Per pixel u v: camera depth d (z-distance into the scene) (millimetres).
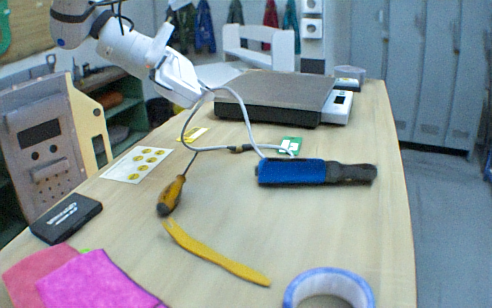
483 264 1387
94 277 326
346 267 389
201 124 847
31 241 429
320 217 486
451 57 2121
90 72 2505
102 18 487
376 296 340
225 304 347
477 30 1931
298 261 405
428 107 2372
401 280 356
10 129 895
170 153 700
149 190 568
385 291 345
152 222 486
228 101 828
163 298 353
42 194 1101
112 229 468
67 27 437
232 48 2418
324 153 677
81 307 291
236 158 669
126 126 3006
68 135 1124
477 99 2167
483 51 1981
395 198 517
